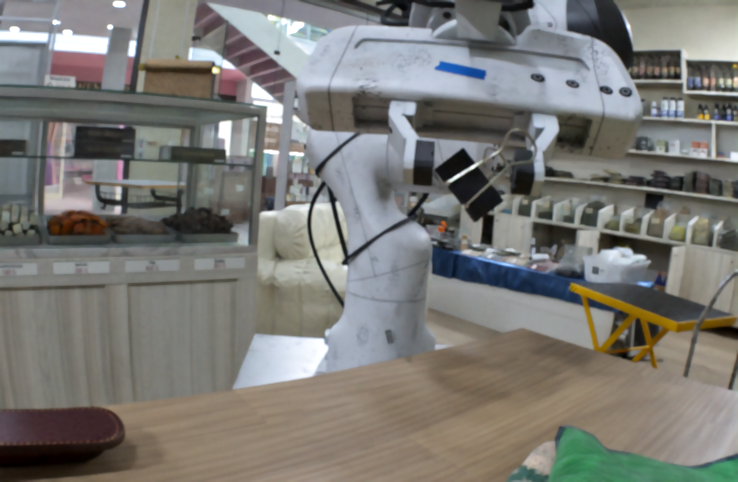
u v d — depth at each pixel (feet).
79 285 3.606
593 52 0.900
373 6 19.092
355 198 2.055
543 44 0.920
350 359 2.123
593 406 0.876
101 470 0.544
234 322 4.567
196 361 4.371
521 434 0.770
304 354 2.619
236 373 4.630
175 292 4.168
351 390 0.923
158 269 4.022
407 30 0.978
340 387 0.932
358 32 0.981
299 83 0.896
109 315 3.794
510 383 0.996
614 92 0.834
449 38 0.950
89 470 0.536
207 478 0.581
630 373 1.051
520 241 17.488
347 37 0.970
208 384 4.473
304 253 8.193
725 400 0.854
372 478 0.629
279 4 19.462
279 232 8.201
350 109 0.901
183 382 4.310
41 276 3.389
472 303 12.290
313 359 2.559
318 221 8.556
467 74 0.870
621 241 15.683
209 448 0.657
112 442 0.545
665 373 1.043
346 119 0.922
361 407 0.853
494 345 1.248
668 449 0.681
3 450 0.450
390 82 0.864
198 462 0.615
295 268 8.143
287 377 2.290
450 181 0.770
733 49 11.834
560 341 1.300
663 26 13.786
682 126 13.657
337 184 2.113
